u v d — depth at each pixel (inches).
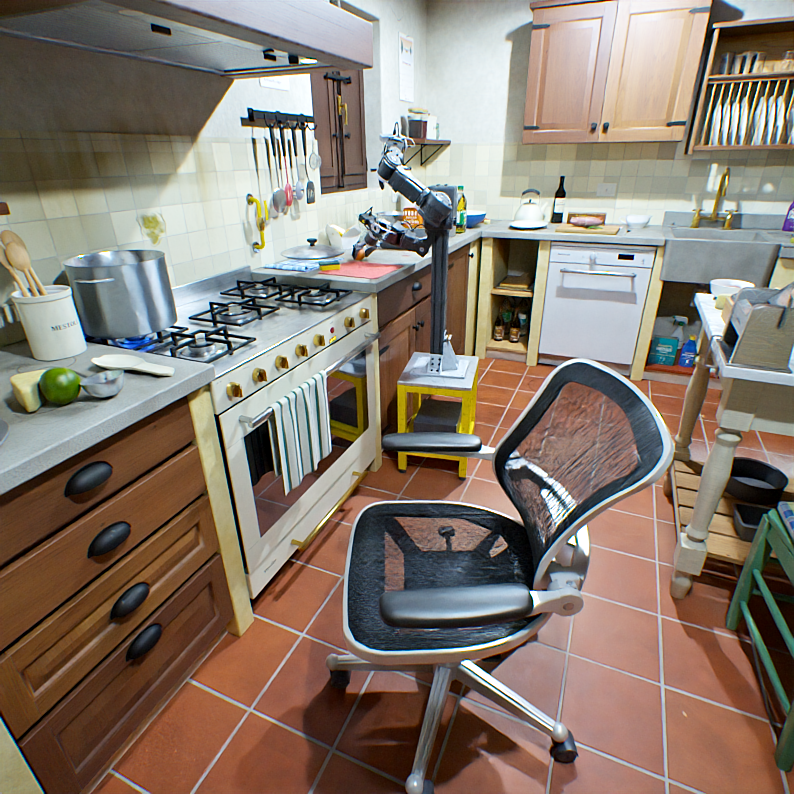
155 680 49.62
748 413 52.91
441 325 85.16
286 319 66.11
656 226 130.79
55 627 38.38
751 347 48.40
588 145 131.70
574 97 117.94
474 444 53.96
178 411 46.12
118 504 41.77
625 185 132.02
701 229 124.87
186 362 48.25
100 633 42.65
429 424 89.39
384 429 93.02
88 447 37.13
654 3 105.67
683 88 109.37
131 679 46.36
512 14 127.11
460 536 51.80
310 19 54.15
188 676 56.64
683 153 124.40
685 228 126.80
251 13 46.28
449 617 33.87
